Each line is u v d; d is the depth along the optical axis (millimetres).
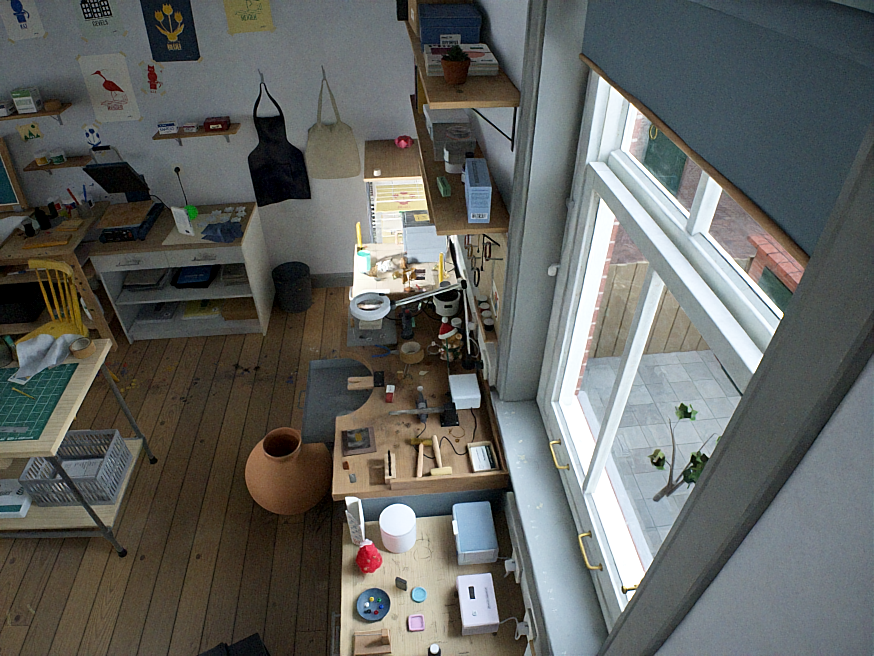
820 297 444
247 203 3788
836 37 437
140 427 3212
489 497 1897
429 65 1578
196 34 3098
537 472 1747
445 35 1794
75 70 3138
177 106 3355
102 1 2916
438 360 2312
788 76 555
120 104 3303
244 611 2373
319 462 2562
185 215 3340
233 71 3259
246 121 3465
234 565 2545
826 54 497
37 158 3343
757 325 811
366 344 2386
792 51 543
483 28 1911
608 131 1297
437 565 1773
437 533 1864
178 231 3474
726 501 598
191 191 3733
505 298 1779
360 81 3376
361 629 1610
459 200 1787
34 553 2553
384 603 1670
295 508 2511
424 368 2274
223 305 3868
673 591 716
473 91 1463
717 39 676
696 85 737
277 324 3980
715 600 649
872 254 383
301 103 3428
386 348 2360
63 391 2218
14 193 3489
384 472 1871
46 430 2054
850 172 398
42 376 2289
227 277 3703
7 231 3348
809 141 538
